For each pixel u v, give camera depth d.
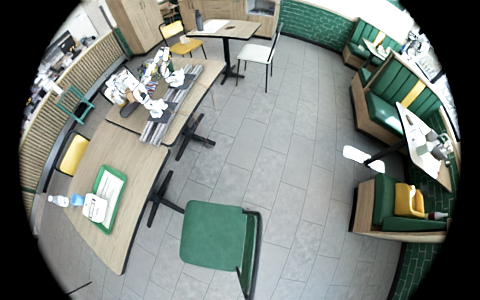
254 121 1.608
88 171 0.618
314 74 1.982
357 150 1.469
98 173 0.595
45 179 1.178
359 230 0.958
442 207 0.556
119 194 0.572
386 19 1.095
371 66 1.831
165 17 2.298
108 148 0.674
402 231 0.522
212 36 1.140
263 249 1.123
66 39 0.903
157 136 0.646
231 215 0.820
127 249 0.477
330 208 1.236
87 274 0.860
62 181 1.312
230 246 0.752
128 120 0.745
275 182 1.350
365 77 1.396
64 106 1.342
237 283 1.004
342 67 2.151
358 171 1.369
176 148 1.493
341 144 1.499
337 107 1.719
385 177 0.871
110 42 1.688
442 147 0.597
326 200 1.268
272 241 1.148
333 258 1.044
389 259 0.929
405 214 0.632
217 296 0.949
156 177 0.617
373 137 1.489
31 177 0.865
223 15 2.077
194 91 0.807
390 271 0.861
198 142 1.516
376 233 0.746
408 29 0.917
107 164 0.635
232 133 1.551
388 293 0.736
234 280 1.015
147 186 0.594
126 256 0.465
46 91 0.985
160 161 0.640
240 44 2.319
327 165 1.405
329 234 1.141
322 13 1.734
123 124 0.735
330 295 0.887
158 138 0.650
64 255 0.878
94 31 2.174
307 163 1.417
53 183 1.286
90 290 0.772
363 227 0.924
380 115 1.137
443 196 0.579
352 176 1.350
